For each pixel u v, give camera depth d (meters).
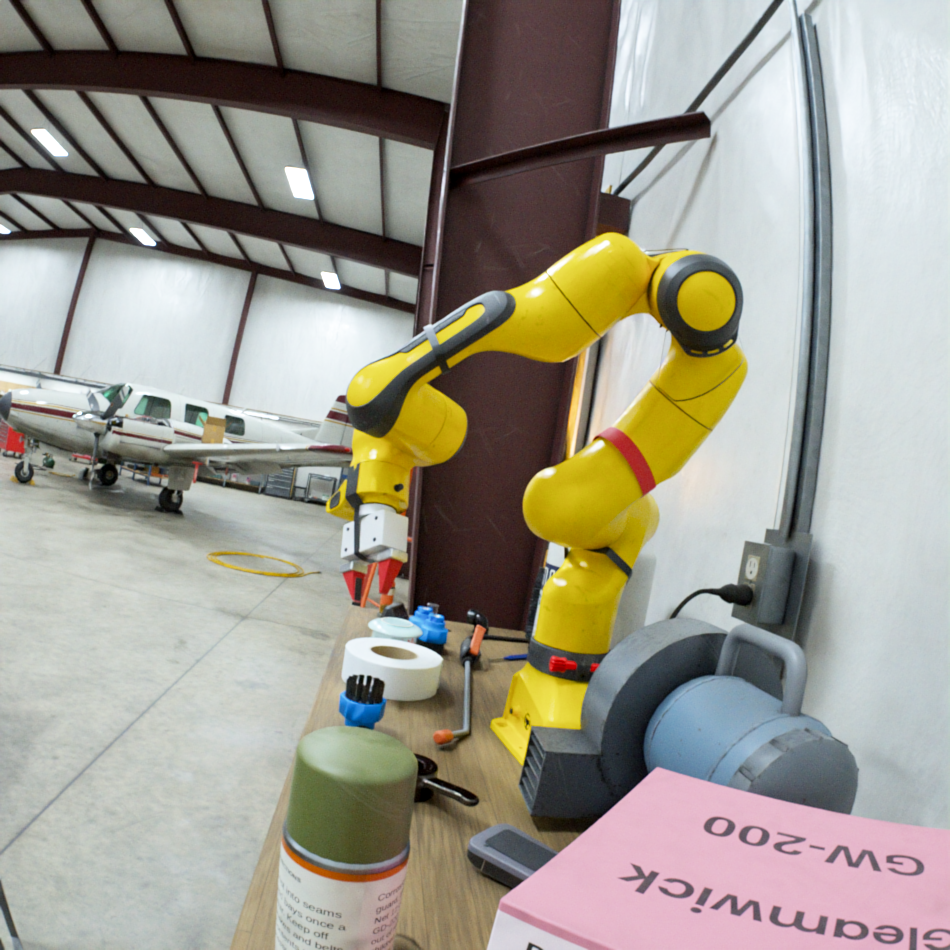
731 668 0.553
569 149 1.593
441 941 0.363
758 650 0.589
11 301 17.446
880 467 0.685
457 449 0.853
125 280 18.073
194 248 18.176
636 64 2.183
